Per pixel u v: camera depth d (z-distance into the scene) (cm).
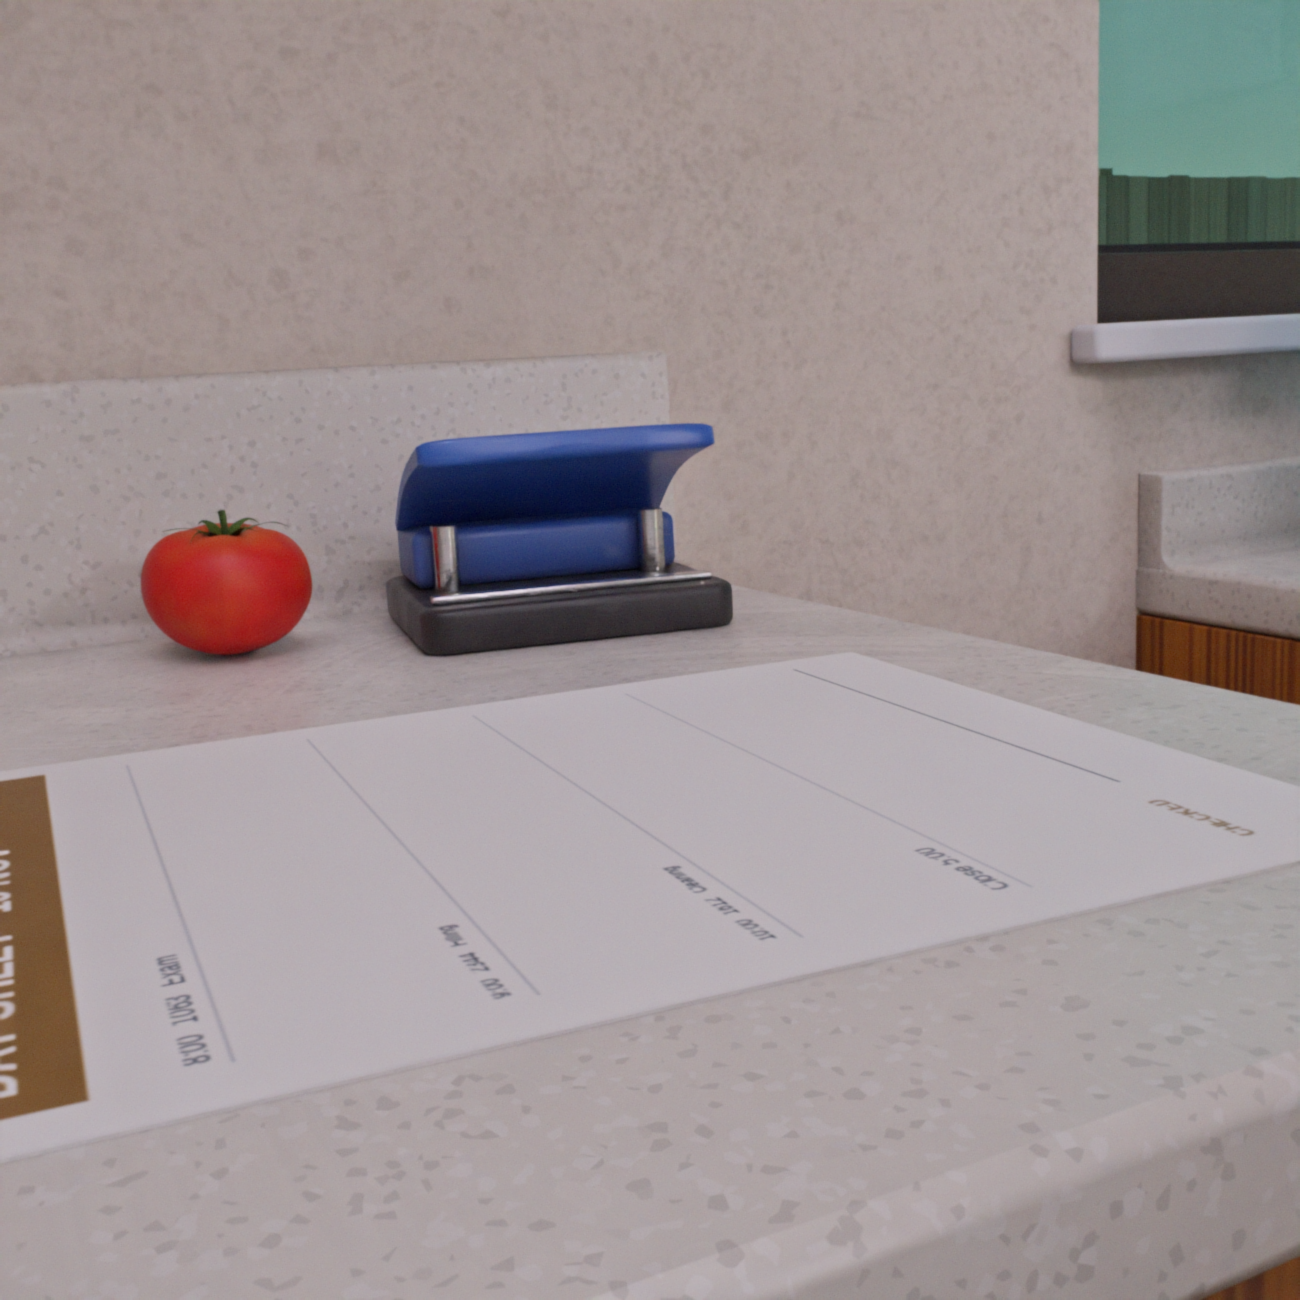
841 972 23.8
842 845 29.6
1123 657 85.4
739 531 72.8
